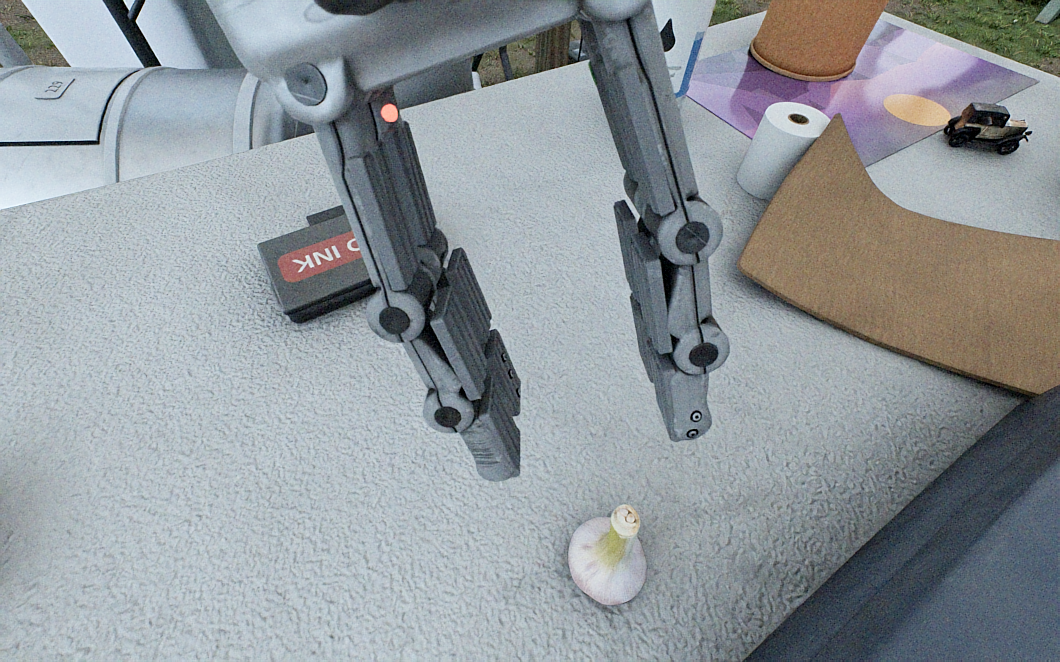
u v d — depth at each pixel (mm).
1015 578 143
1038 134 469
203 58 1382
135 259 325
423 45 91
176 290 310
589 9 88
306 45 87
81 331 289
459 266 149
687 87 421
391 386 275
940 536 172
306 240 318
